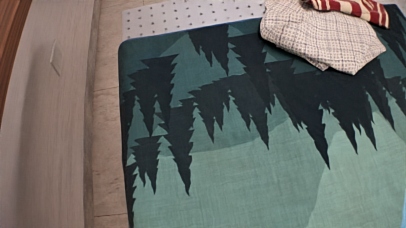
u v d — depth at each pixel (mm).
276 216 453
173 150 518
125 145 534
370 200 447
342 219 438
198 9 677
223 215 461
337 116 524
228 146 515
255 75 578
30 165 813
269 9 640
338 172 476
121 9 1801
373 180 462
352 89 548
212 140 522
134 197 482
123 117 561
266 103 548
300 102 544
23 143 797
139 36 652
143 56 617
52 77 1063
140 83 585
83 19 1495
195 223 458
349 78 560
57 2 1165
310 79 565
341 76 564
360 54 559
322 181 472
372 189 455
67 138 1121
